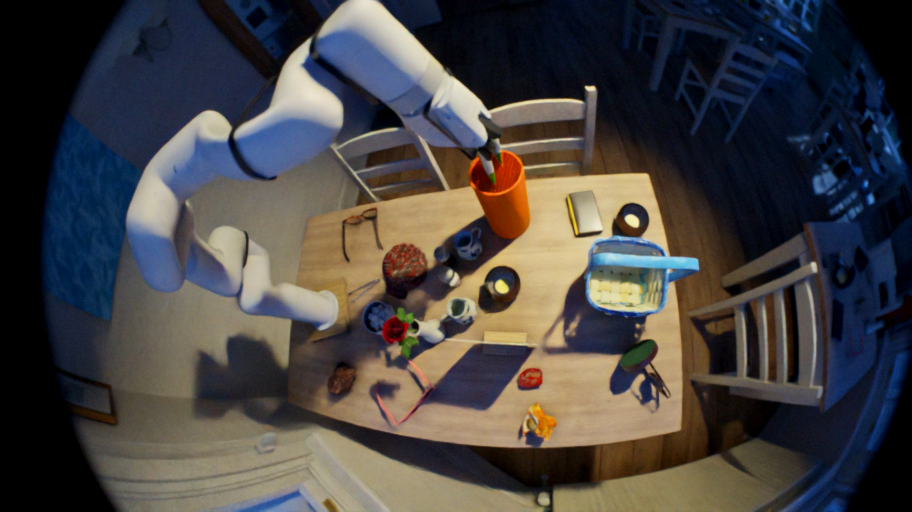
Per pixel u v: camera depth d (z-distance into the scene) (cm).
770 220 111.2
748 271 88.2
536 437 54.0
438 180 99.5
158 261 16.9
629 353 52.4
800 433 45.7
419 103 25.4
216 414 53.7
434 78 24.1
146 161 39.9
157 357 44.2
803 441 39.8
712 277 116.1
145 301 43.0
